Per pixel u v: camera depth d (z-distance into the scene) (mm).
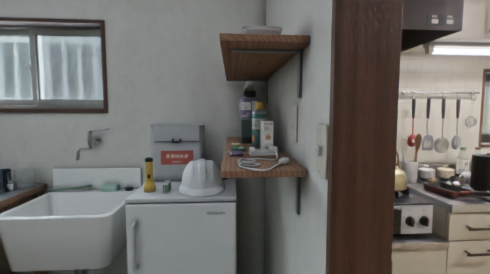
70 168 1718
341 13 550
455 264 1372
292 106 946
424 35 1512
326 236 606
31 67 1752
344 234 588
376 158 580
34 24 1690
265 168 792
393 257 1344
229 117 1779
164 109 1745
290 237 1020
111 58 1697
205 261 1266
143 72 1718
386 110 573
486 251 1379
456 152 1906
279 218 1256
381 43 561
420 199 1428
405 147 1876
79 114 1709
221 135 1784
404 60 1827
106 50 1691
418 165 1869
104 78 1696
